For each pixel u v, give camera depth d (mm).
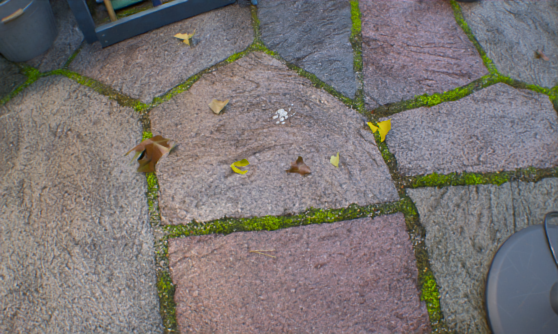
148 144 988
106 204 956
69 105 1107
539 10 1397
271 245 920
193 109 1106
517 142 1078
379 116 1107
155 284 862
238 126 1080
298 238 929
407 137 1075
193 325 825
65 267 873
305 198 979
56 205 950
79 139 1049
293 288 871
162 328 818
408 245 924
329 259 905
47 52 1218
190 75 1166
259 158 1032
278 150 1045
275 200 974
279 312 844
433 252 916
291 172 1012
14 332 788
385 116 1108
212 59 1200
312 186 995
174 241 917
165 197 972
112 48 1223
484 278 883
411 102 1128
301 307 851
